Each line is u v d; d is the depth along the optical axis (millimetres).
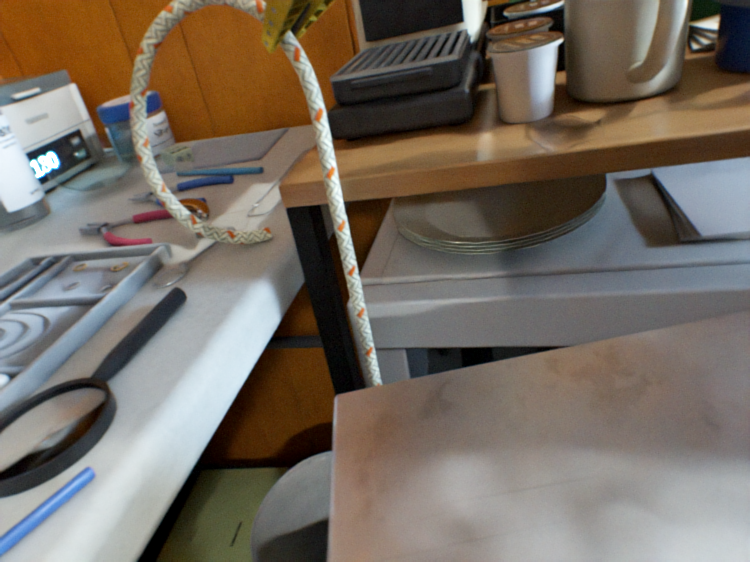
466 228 464
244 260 413
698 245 390
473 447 187
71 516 232
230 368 330
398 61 383
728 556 143
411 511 171
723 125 285
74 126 740
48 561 217
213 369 315
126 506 245
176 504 1164
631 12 322
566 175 309
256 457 1156
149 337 336
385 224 530
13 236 575
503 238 417
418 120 376
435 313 407
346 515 175
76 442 260
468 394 209
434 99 368
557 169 308
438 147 354
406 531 166
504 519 163
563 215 437
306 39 711
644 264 385
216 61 753
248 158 649
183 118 807
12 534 224
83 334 353
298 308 933
